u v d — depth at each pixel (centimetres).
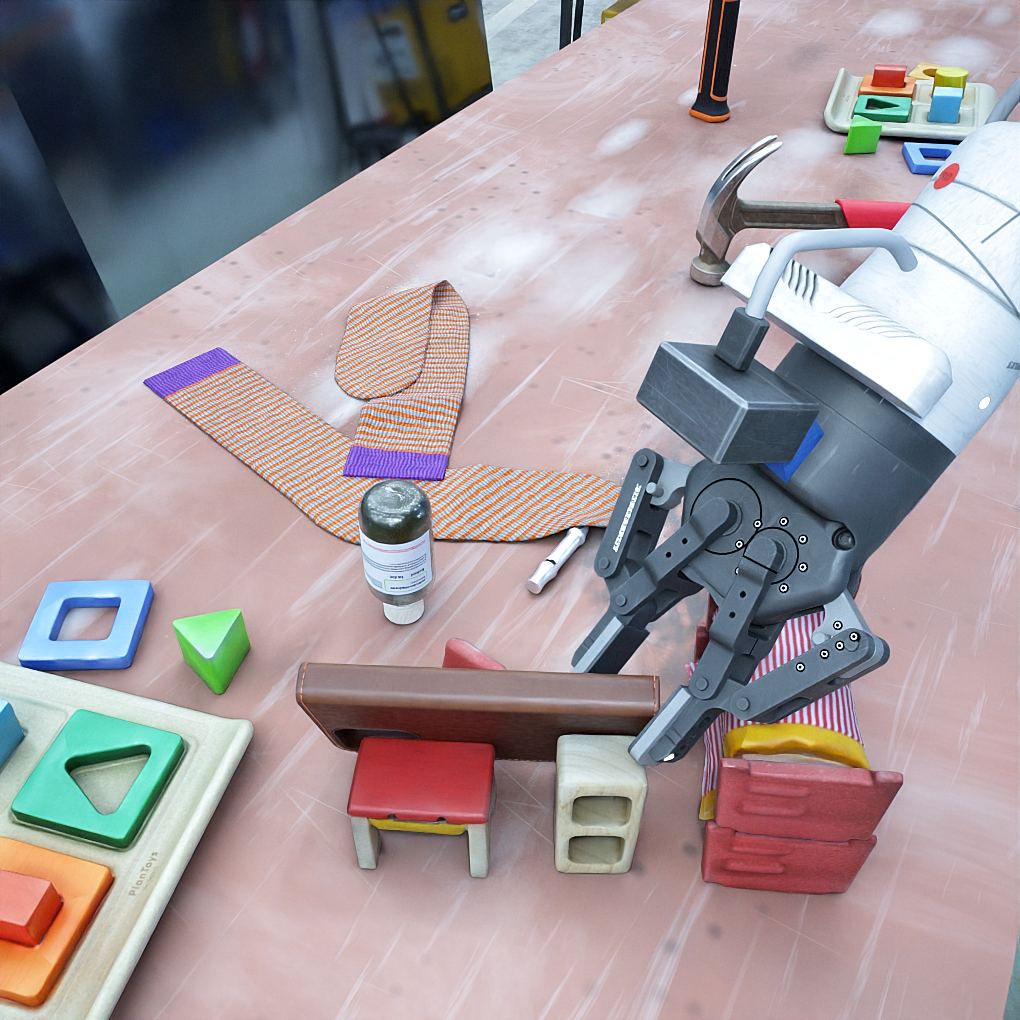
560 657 56.3
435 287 84.5
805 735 42.5
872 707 53.9
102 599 58.2
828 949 44.1
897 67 117.6
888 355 31.6
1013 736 52.5
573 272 88.8
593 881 46.4
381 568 53.7
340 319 82.6
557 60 130.4
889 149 109.8
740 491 40.7
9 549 62.3
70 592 58.2
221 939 44.2
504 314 83.4
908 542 63.4
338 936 44.4
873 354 31.9
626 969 43.4
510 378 76.5
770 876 45.1
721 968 43.4
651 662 56.0
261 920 44.9
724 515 40.0
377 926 44.7
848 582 38.8
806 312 33.6
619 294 86.0
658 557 41.7
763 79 125.8
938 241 35.5
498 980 43.0
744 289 35.3
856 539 37.4
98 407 73.4
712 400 31.6
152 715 51.6
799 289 34.1
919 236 36.1
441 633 57.5
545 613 58.7
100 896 44.1
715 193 82.4
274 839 47.8
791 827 42.4
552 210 97.9
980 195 34.9
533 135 111.8
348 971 43.2
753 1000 42.4
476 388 75.5
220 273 88.2
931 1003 42.4
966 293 34.9
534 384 76.0
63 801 46.7
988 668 55.9
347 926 44.7
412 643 56.9
